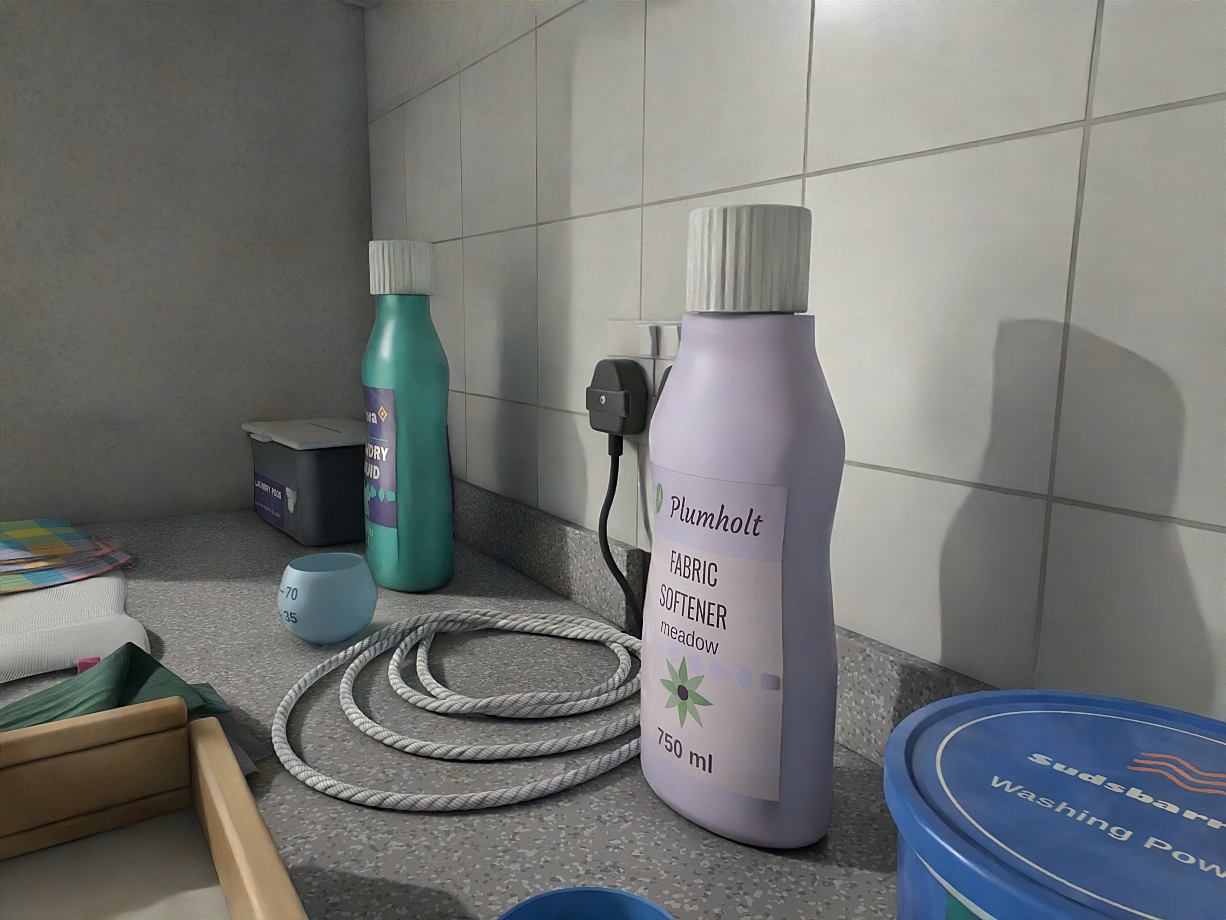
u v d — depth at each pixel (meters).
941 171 0.395
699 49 0.527
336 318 1.060
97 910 0.287
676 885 0.345
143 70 0.917
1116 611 0.346
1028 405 0.369
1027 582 0.376
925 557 0.418
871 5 0.421
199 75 0.946
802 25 0.458
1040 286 0.361
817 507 0.345
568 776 0.412
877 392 0.435
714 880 0.349
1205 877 0.190
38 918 0.283
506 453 0.792
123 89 0.910
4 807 0.310
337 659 0.551
